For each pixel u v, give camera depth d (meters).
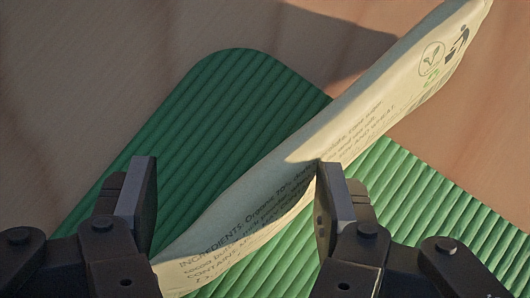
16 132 0.265
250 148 0.267
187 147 0.265
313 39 0.287
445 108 0.283
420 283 0.166
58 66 0.274
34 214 0.256
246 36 0.285
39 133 0.265
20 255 0.155
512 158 0.280
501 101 0.286
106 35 0.280
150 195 0.197
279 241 0.258
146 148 0.263
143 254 0.150
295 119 0.272
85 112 0.269
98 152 0.265
